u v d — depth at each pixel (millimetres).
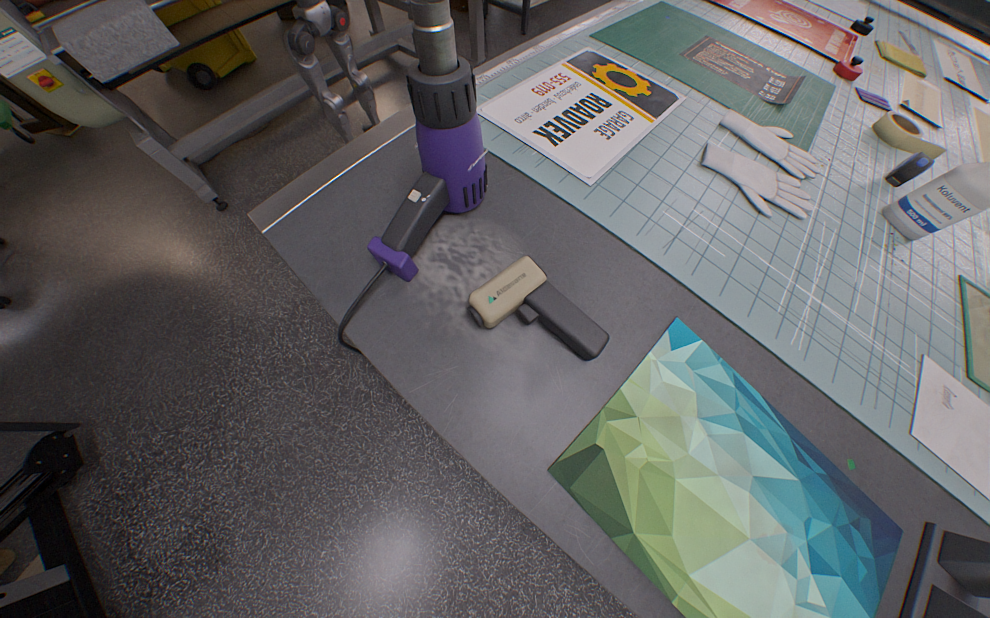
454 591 885
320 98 1311
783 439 310
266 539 911
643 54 653
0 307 1176
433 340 351
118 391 1078
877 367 352
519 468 298
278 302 1289
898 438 313
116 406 1053
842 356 358
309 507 966
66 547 748
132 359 1139
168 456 994
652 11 776
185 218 1470
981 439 309
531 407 324
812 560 258
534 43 652
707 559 261
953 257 446
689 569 257
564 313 334
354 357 1204
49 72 780
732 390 334
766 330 371
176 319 1229
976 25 1242
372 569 899
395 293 374
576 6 2717
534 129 508
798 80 635
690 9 814
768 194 466
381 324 356
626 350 354
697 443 308
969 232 478
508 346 352
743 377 343
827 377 345
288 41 1051
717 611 242
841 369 350
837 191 496
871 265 426
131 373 1114
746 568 257
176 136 1760
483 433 311
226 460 1007
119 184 1571
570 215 435
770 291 396
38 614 600
